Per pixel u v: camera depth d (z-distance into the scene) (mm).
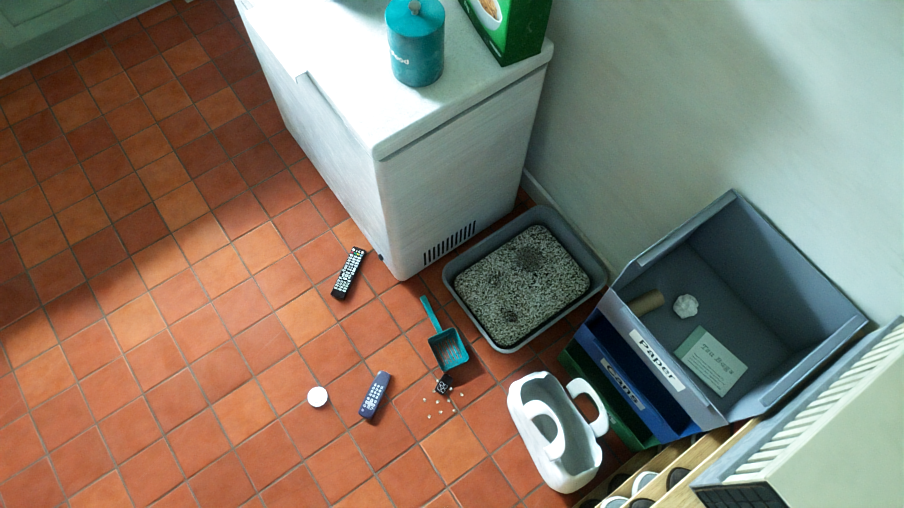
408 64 1235
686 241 1486
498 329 1916
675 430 1563
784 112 1064
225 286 2012
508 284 1980
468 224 1922
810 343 1305
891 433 827
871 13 849
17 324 1954
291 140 2254
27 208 2129
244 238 2086
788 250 1208
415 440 1814
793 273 1232
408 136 1274
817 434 826
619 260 1886
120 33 2464
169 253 2060
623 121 1476
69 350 1919
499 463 1788
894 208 985
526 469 1782
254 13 1412
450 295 2004
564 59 1542
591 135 1630
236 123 2284
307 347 1929
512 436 1821
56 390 1868
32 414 1836
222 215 2122
